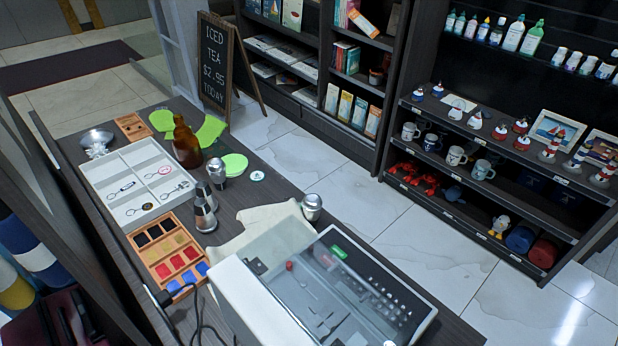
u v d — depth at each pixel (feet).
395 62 6.107
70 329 3.240
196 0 8.606
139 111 4.678
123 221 3.227
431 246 6.687
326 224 3.293
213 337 2.477
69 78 11.301
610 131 5.108
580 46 4.876
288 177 8.048
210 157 3.969
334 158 8.624
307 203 3.009
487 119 5.989
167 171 3.746
